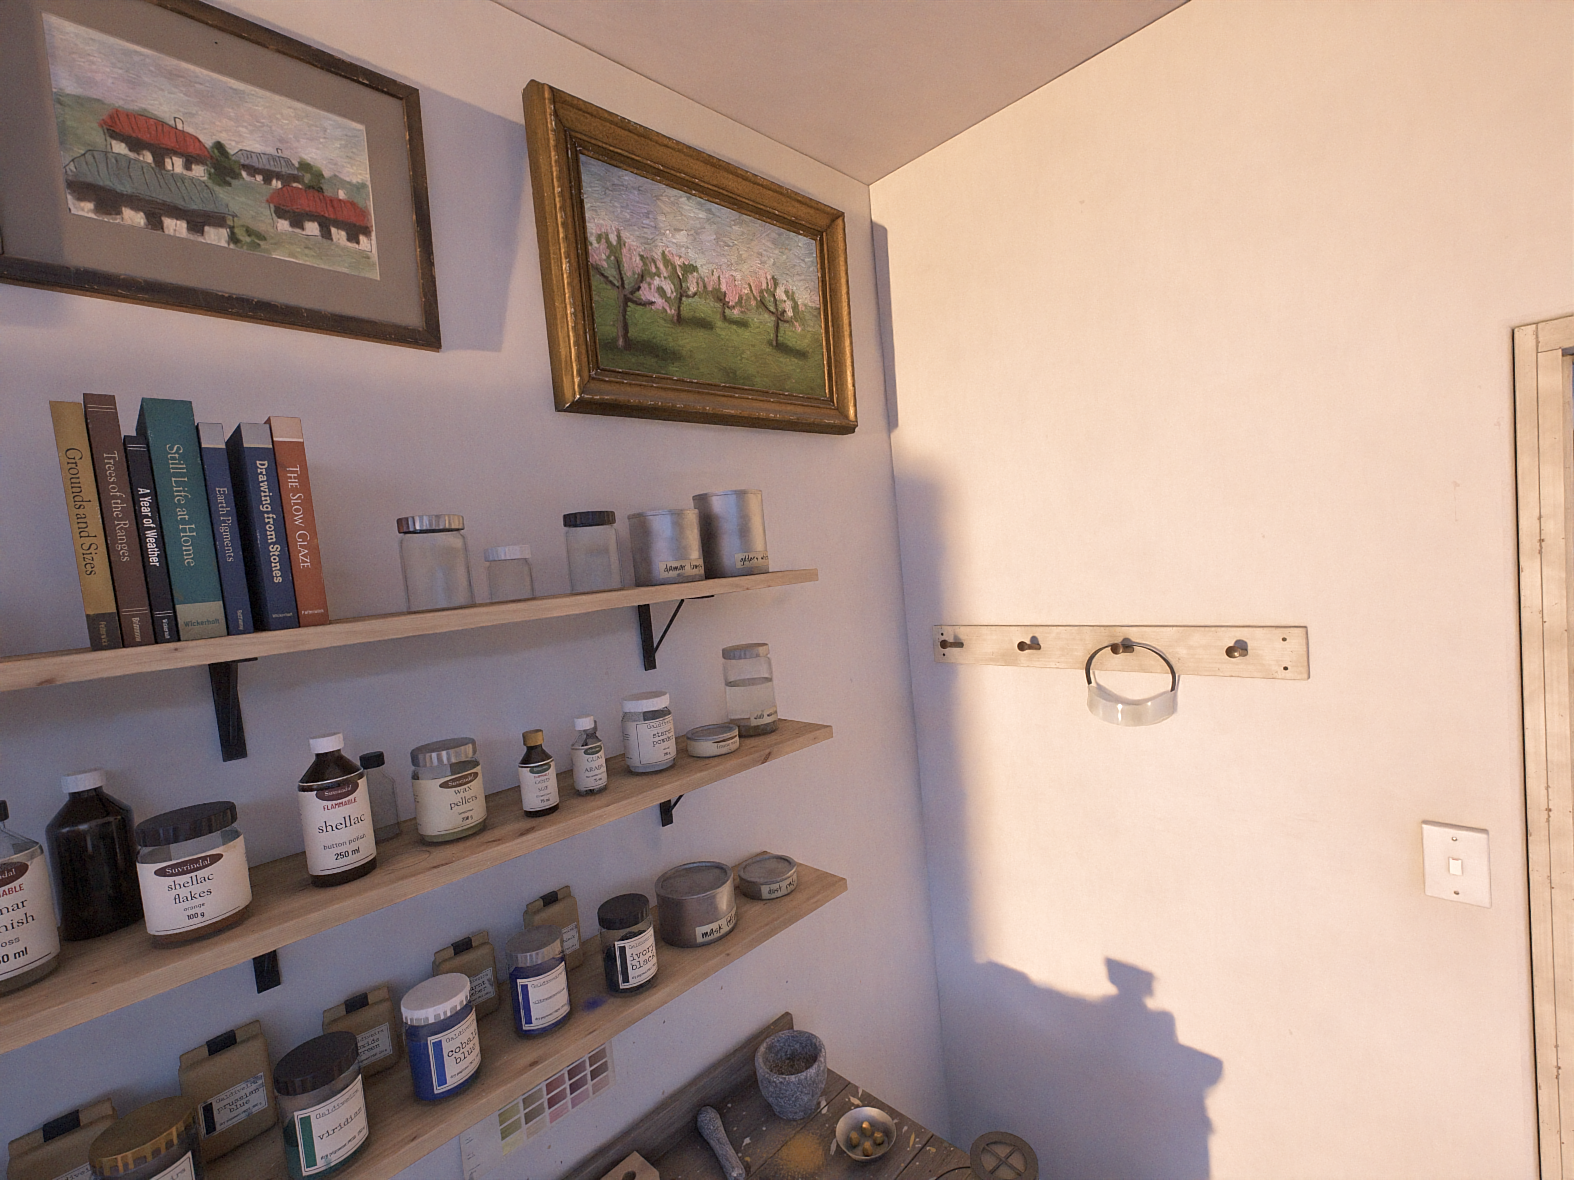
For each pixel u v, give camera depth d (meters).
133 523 0.633
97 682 0.746
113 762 0.753
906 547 1.739
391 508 0.946
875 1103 1.248
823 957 1.526
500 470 1.050
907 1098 1.729
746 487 1.397
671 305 1.242
